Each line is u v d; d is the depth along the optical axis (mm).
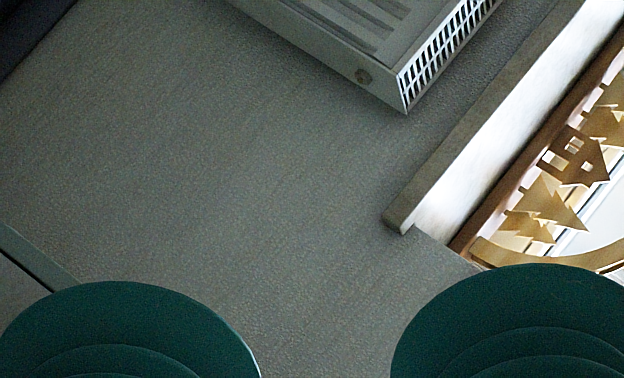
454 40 1792
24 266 1156
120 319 167
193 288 1781
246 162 1840
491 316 165
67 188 1870
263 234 1794
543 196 1925
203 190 1834
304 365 1715
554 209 1915
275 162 1833
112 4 1976
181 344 168
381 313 1725
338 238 1774
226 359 170
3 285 1150
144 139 1880
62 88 1934
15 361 171
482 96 1786
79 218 1849
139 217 1835
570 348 160
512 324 165
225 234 1804
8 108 1937
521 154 1932
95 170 1874
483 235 1929
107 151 1882
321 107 1853
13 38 1967
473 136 1766
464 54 1848
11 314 1138
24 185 1883
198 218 1819
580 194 1997
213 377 170
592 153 1926
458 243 1904
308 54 1889
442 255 1741
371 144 1819
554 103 1939
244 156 1844
